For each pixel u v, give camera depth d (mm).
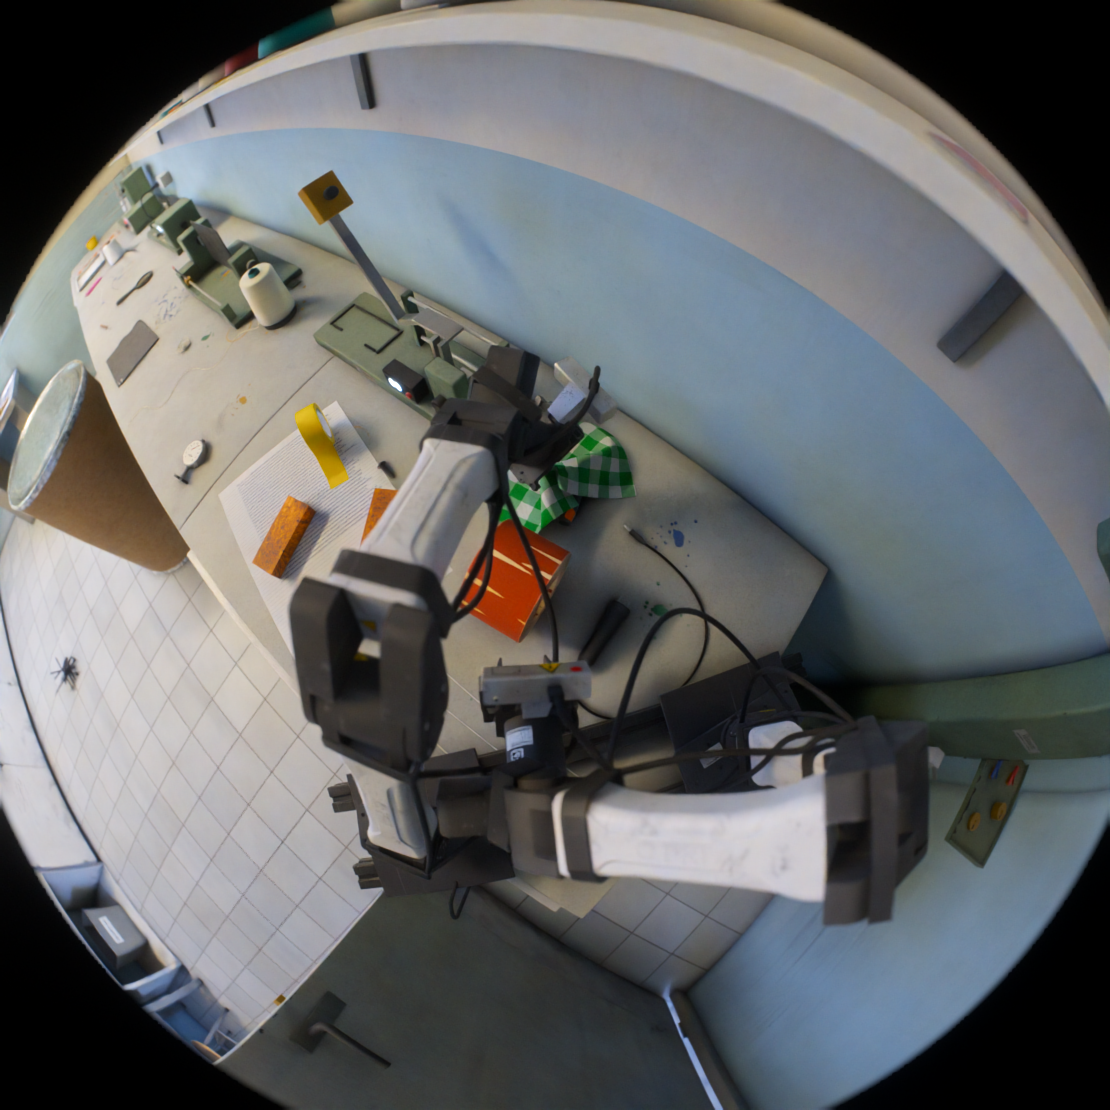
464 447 348
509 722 428
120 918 973
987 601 462
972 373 285
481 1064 505
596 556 700
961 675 616
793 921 1122
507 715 422
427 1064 437
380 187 588
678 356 575
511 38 104
